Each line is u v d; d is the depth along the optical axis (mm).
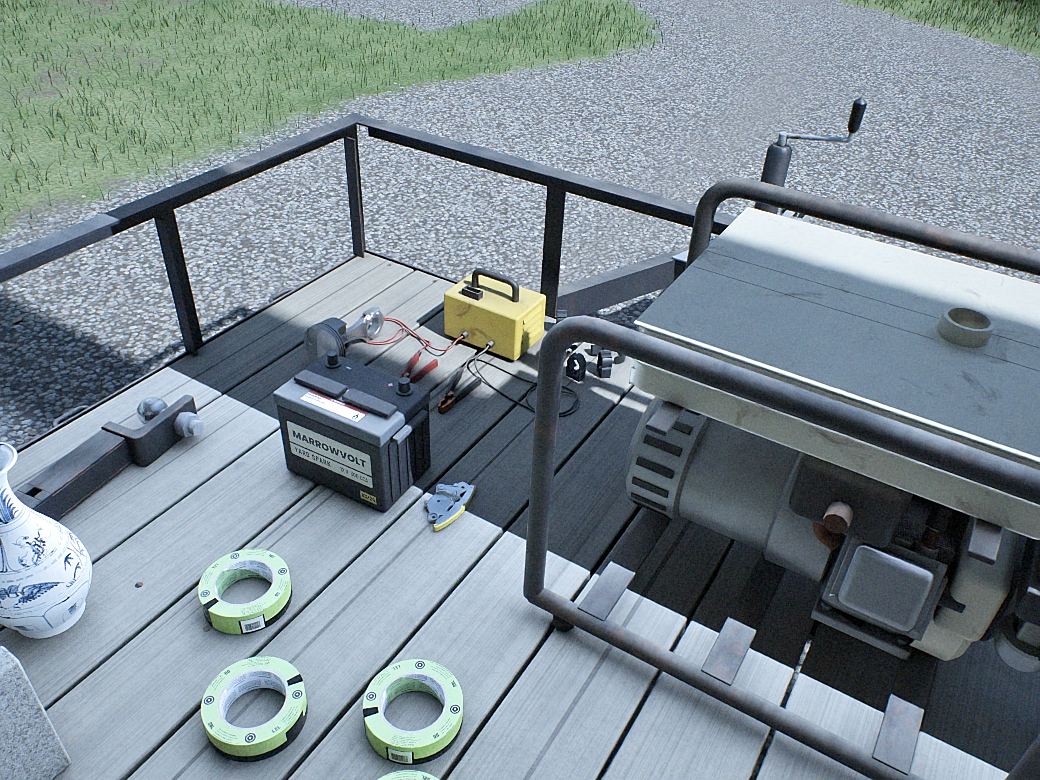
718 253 1022
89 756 967
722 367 796
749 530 1094
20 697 862
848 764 965
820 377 820
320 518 1282
